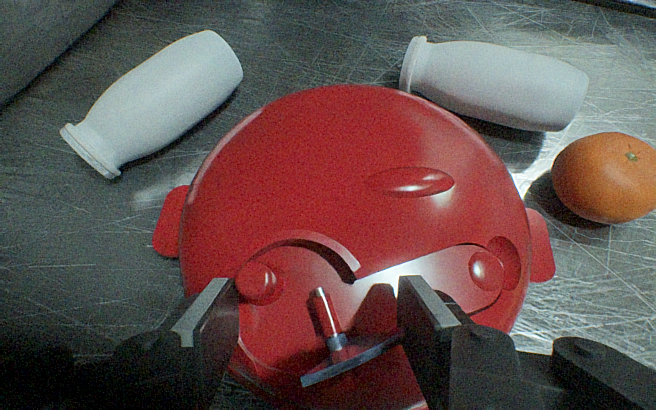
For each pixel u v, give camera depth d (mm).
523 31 283
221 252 141
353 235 137
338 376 122
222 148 170
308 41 276
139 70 198
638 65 265
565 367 67
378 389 126
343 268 145
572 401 65
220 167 161
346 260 133
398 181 146
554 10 295
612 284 187
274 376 128
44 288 184
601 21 289
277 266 143
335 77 257
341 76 258
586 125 237
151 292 183
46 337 173
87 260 191
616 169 177
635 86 255
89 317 177
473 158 162
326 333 127
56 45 259
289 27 283
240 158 160
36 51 247
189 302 104
